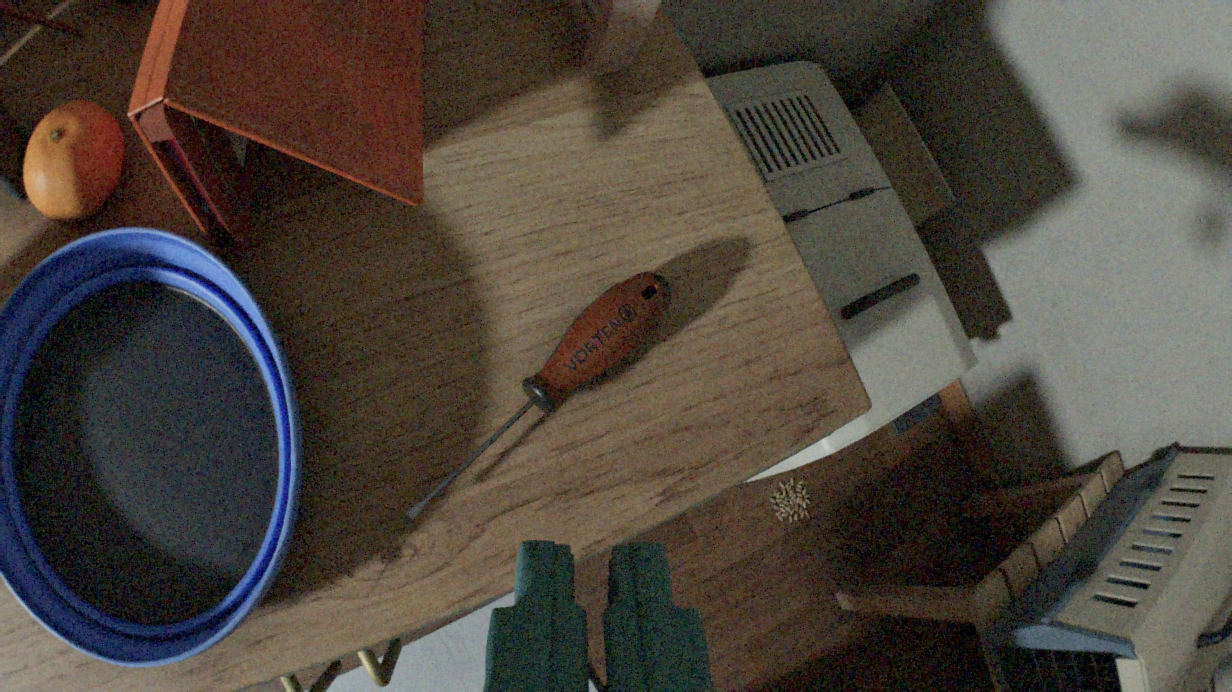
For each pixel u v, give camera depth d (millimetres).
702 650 105
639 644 107
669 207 330
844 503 1180
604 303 283
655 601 117
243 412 250
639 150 335
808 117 889
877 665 1106
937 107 1061
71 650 195
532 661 100
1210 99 579
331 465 258
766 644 1072
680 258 323
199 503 233
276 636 231
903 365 817
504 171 313
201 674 215
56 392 224
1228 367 668
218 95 174
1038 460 1095
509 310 296
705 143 346
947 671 1136
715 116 353
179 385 243
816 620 1105
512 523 271
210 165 213
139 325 245
